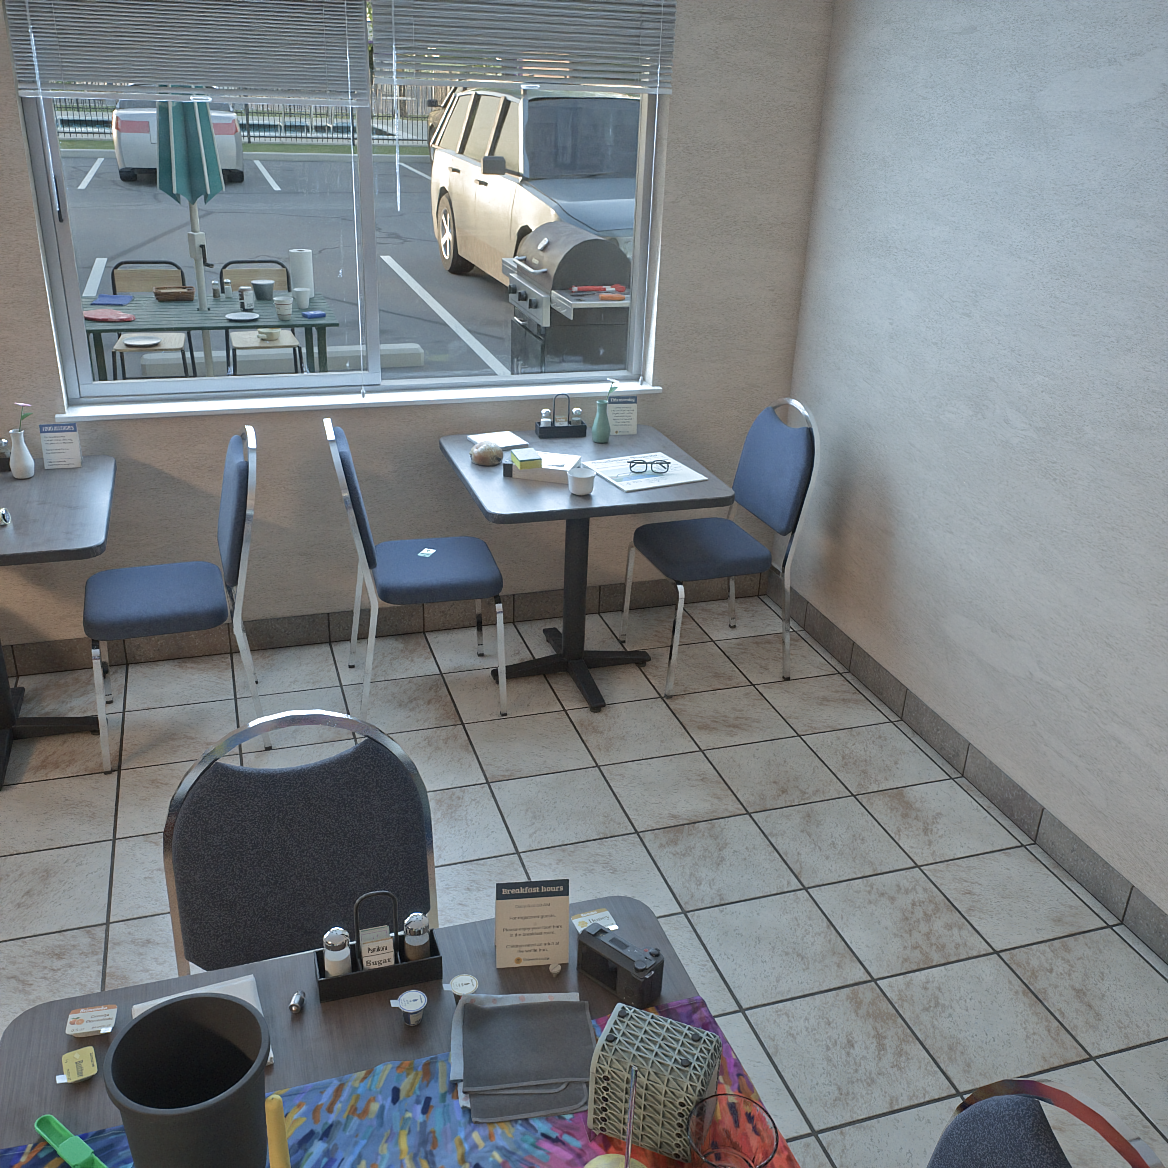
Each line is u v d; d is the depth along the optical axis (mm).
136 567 3424
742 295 3993
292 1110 1348
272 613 3925
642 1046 1291
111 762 3305
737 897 2872
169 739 3427
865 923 2802
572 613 3761
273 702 3645
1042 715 3056
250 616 3905
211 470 3661
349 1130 1326
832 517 4006
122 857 2919
